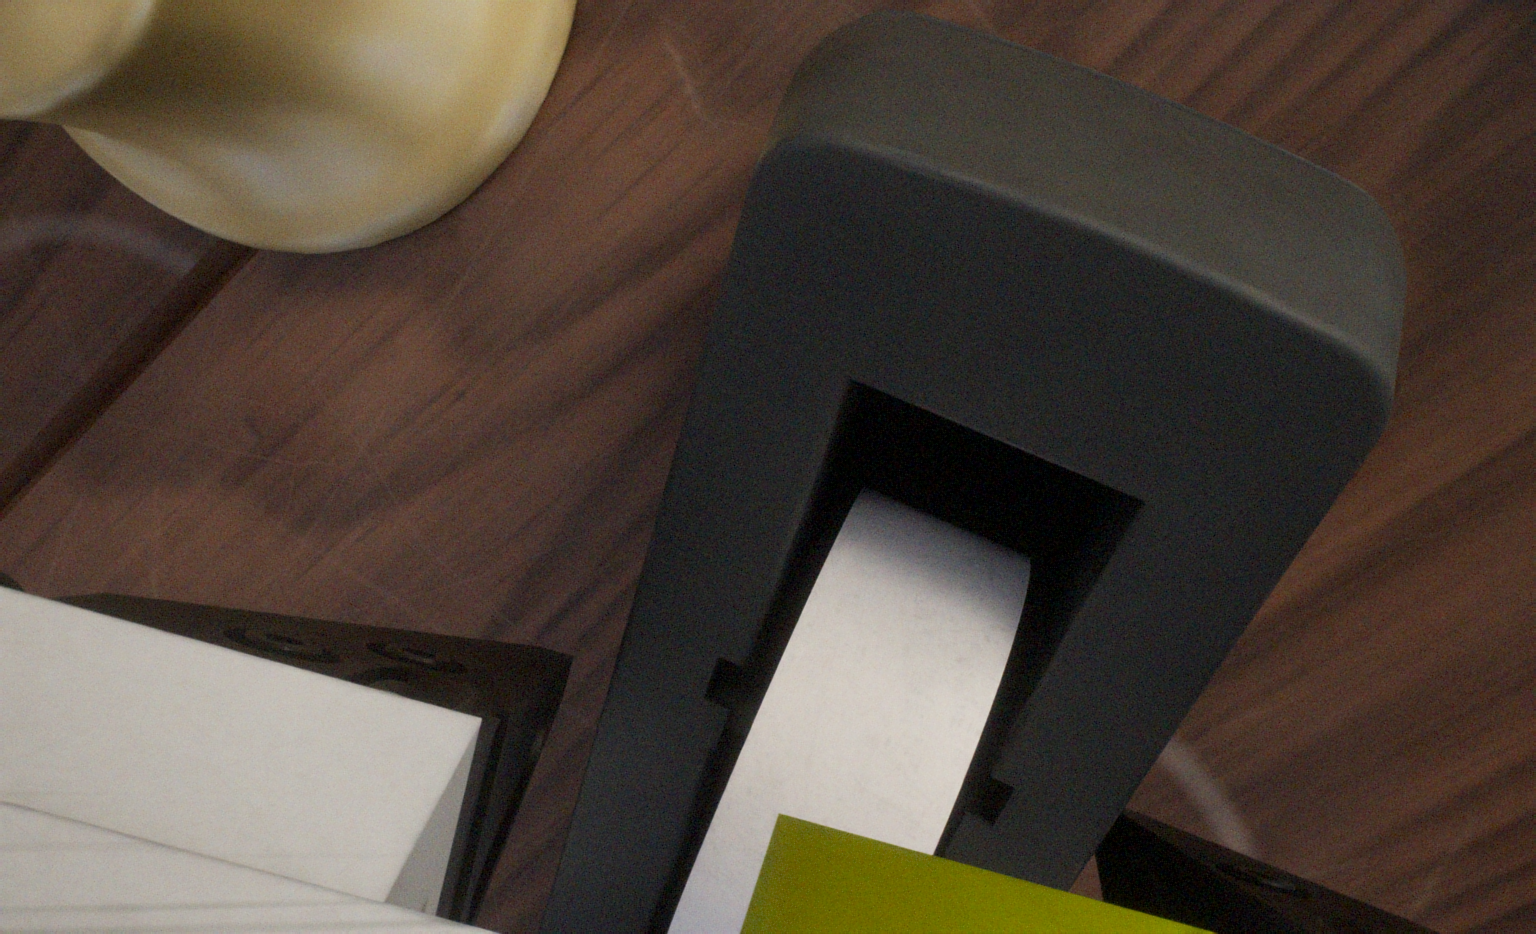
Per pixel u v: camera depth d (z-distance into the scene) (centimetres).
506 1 15.8
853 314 10.9
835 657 12.4
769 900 5.6
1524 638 16.4
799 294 11.0
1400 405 15.9
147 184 17.6
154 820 6.7
